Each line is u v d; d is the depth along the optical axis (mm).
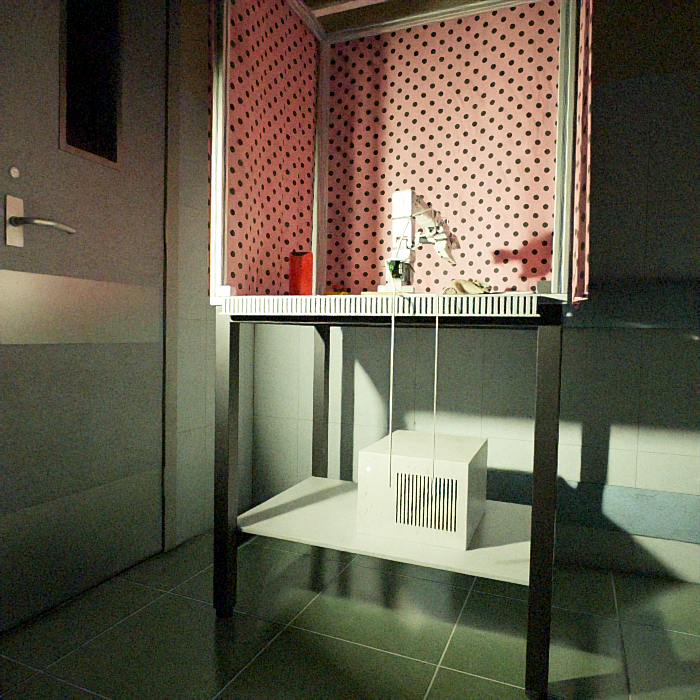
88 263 1482
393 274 1214
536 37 1670
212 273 1362
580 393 1760
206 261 1955
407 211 1286
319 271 1936
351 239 1921
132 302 1632
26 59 1294
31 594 1352
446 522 1303
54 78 1365
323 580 1618
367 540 1343
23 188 1300
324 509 1572
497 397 1868
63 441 1427
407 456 1340
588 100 1034
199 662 1203
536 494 1084
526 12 1676
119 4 1543
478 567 1199
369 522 1381
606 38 1702
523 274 1698
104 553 1563
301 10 1719
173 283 1785
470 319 1126
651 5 1649
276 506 1590
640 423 1692
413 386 1989
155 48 1684
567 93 1039
